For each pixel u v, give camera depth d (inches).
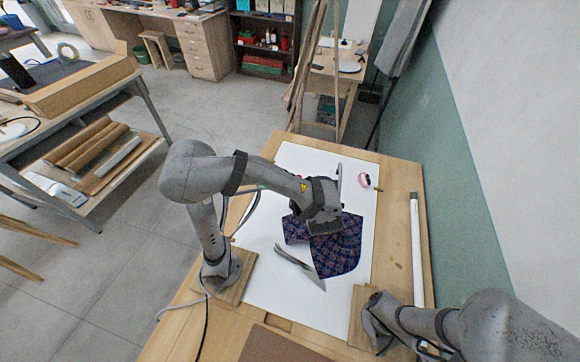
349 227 30.31
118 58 55.65
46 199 48.56
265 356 21.15
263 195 33.40
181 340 21.78
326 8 51.58
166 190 10.56
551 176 16.21
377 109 110.51
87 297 52.94
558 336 6.77
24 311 50.66
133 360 45.92
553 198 15.64
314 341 22.14
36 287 53.90
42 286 54.09
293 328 22.77
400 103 69.15
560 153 16.03
